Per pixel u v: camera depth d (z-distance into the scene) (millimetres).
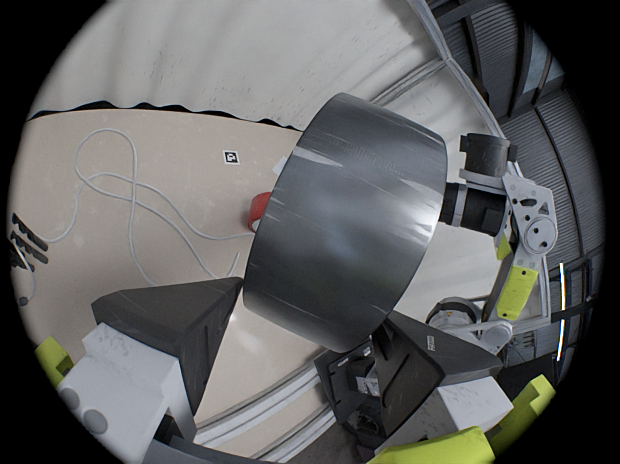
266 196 427
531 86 2049
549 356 690
